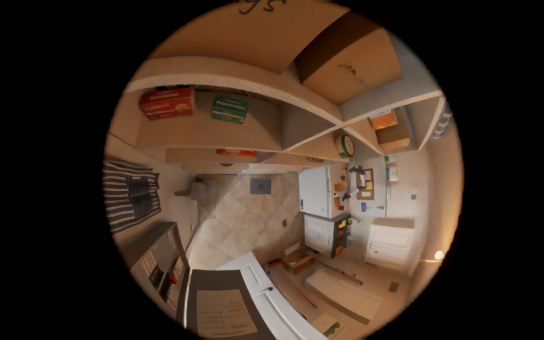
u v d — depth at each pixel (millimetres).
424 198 758
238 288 419
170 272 234
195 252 1224
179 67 64
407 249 698
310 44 127
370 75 116
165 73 54
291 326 394
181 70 67
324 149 695
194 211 1224
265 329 175
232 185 1704
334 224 1615
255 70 127
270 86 139
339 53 91
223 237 1526
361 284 1014
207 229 1410
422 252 554
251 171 1451
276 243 2016
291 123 457
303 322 414
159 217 377
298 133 419
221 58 96
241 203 1757
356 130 296
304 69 158
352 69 117
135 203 161
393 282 704
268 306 650
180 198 775
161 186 448
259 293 838
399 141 394
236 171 1346
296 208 2328
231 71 107
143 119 186
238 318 210
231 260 1521
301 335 284
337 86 169
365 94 182
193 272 409
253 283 1001
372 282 953
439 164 422
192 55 68
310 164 1060
